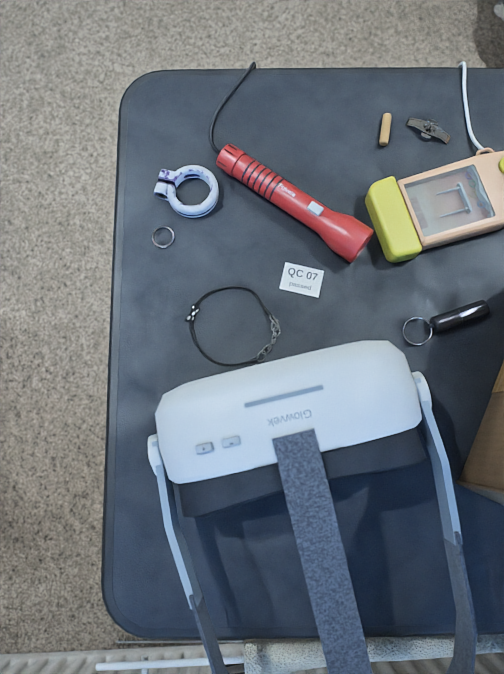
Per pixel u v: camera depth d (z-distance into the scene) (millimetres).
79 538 1139
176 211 488
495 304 474
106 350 1214
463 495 444
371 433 358
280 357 466
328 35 1361
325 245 484
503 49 1352
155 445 391
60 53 1356
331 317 472
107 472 450
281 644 464
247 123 507
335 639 354
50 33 1367
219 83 515
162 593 431
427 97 512
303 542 350
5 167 1298
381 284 478
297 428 357
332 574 351
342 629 354
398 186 474
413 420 370
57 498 1155
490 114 508
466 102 507
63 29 1369
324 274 479
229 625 426
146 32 1365
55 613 1112
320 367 366
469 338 468
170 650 943
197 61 1349
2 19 1376
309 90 513
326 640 354
